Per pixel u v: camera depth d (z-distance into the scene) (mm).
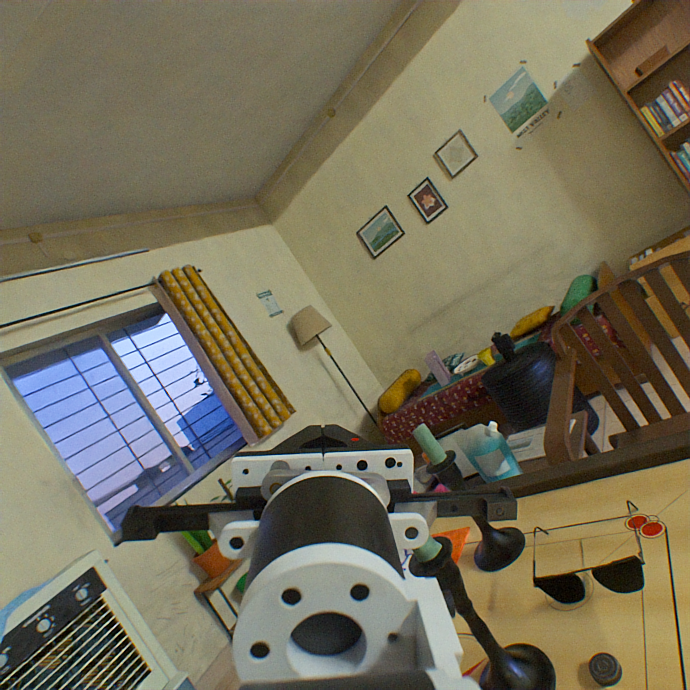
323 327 3511
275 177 4001
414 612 123
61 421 2358
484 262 3240
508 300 3244
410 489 191
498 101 2821
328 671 129
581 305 1202
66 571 1697
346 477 169
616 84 2250
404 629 124
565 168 2753
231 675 2189
